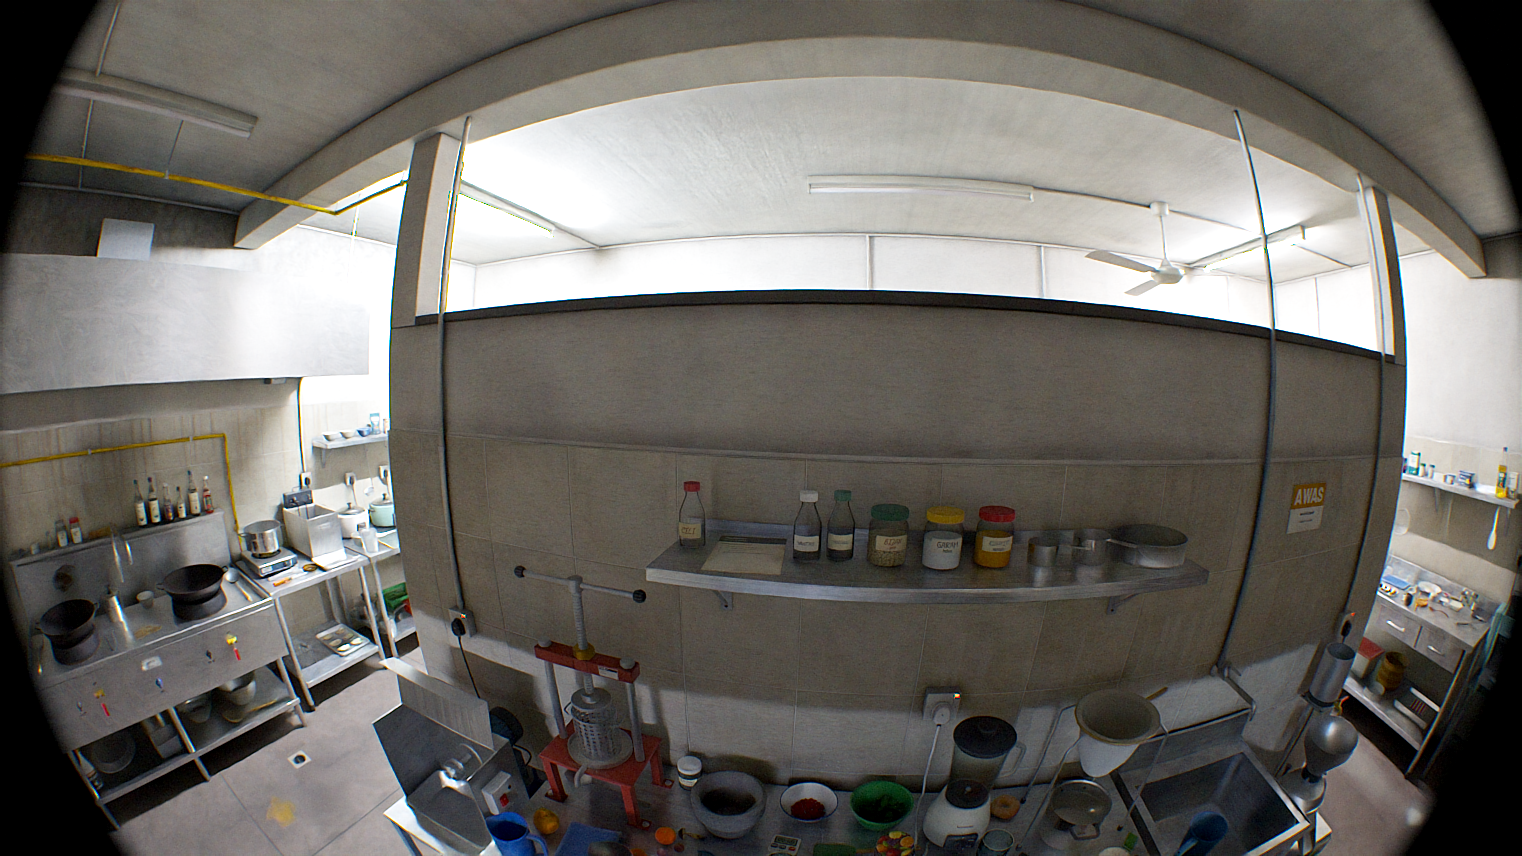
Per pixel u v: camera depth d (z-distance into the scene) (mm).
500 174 2188
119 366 647
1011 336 1000
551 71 1128
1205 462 905
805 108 1725
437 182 1312
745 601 1147
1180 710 919
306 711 1622
